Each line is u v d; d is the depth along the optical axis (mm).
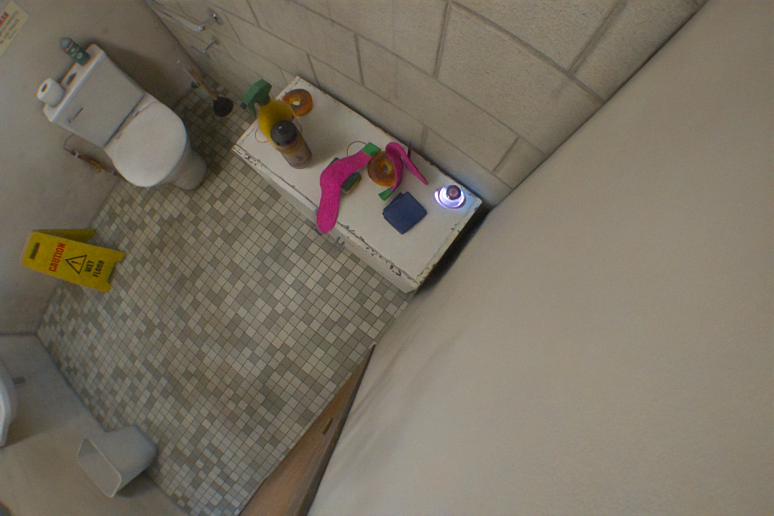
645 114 219
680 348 76
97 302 1794
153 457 1621
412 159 982
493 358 208
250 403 1725
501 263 384
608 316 122
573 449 89
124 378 1737
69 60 1089
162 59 1600
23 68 875
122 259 1826
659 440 63
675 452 56
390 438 280
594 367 109
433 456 178
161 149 1420
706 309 74
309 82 1041
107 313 1786
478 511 106
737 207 80
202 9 977
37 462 1056
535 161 645
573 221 240
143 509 1408
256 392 1733
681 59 197
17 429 1085
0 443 877
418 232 956
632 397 82
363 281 1801
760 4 92
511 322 224
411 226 944
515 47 426
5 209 1167
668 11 230
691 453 52
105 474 1355
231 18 922
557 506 77
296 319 1780
